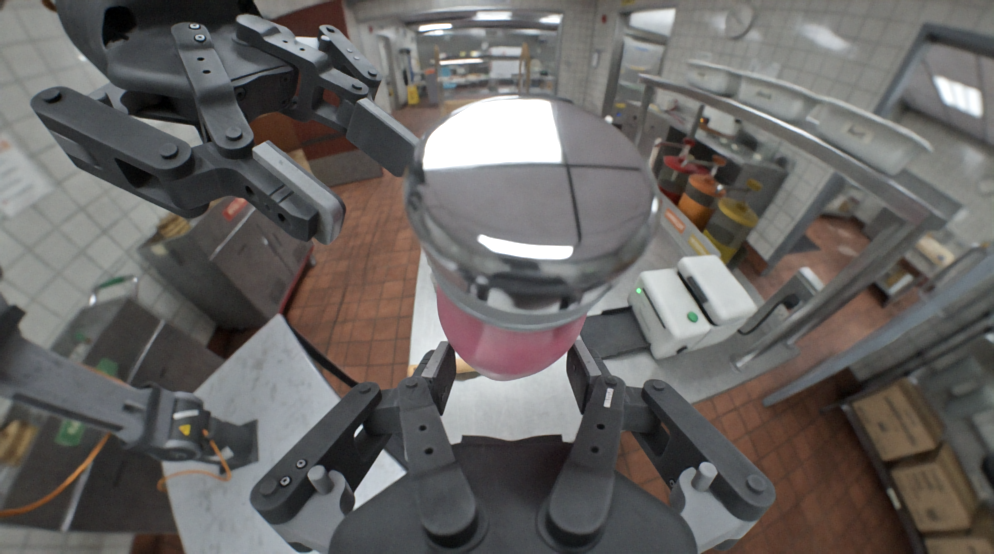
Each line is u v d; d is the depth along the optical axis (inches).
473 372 16.07
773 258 63.50
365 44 134.57
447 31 285.89
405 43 237.19
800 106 9.57
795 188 51.59
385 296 62.83
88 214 15.70
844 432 32.26
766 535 24.10
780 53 41.57
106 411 3.58
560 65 162.00
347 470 2.42
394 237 79.27
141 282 26.81
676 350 15.27
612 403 3.10
